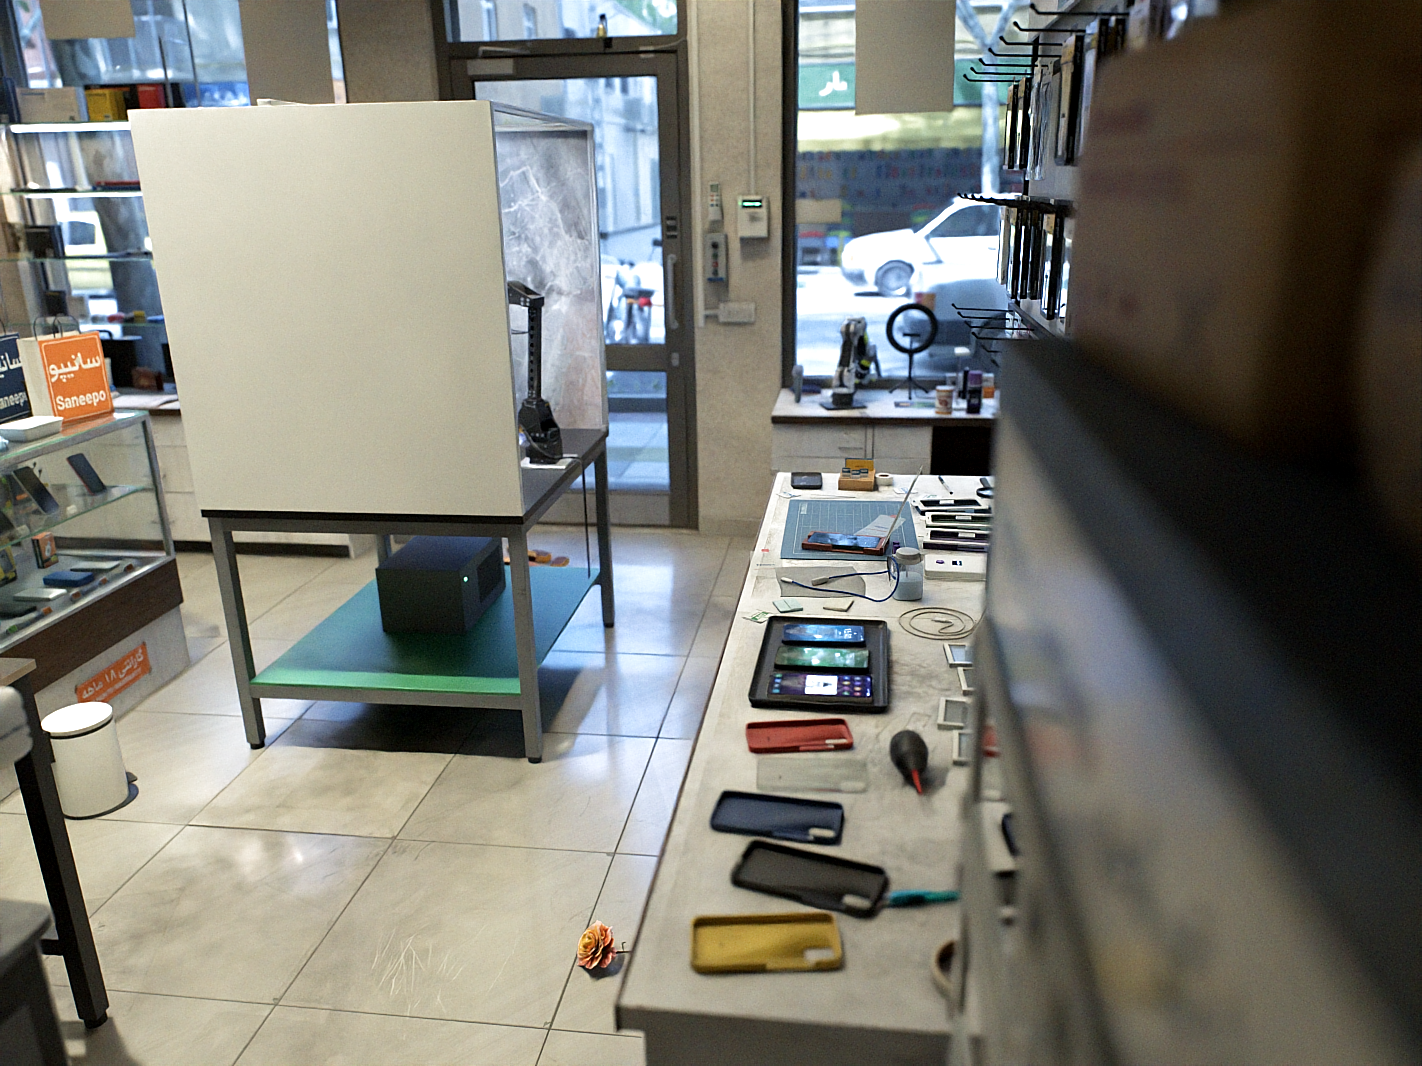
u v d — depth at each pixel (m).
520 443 3.712
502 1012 2.208
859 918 1.152
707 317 4.852
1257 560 0.283
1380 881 0.179
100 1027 2.186
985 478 2.789
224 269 2.778
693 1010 1.028
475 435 2.838
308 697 3.180
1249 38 0.385
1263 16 0.374
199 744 3.299
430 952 2.385
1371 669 0.219
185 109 2.660
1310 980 0.203
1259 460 0.381
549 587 3.896
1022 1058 0.507
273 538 4.914
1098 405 0.478
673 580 4.601
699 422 5.012
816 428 4.419
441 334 2.762
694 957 1.096
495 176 2.619
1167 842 0.296
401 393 2.826
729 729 1.555
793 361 4.955
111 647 3.437
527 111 2.865
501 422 2.817
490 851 2.744
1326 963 0.197
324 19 4.754
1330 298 0.367
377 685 3.149
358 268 2.733
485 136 2.592
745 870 1.233
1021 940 0.531
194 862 2.721
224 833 2.841
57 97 4.882
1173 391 0.459
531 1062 2.080
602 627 4.122
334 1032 2.162
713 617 4.200
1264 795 0.230
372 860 2.714
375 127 2.617
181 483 4.888
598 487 3.939
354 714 3.472
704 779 1.426
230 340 2.837
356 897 2.575
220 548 3.057
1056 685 0.463
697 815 1.345
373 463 2.899
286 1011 2.220
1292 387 0.375
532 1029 2.162
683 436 5.124
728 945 1.112
